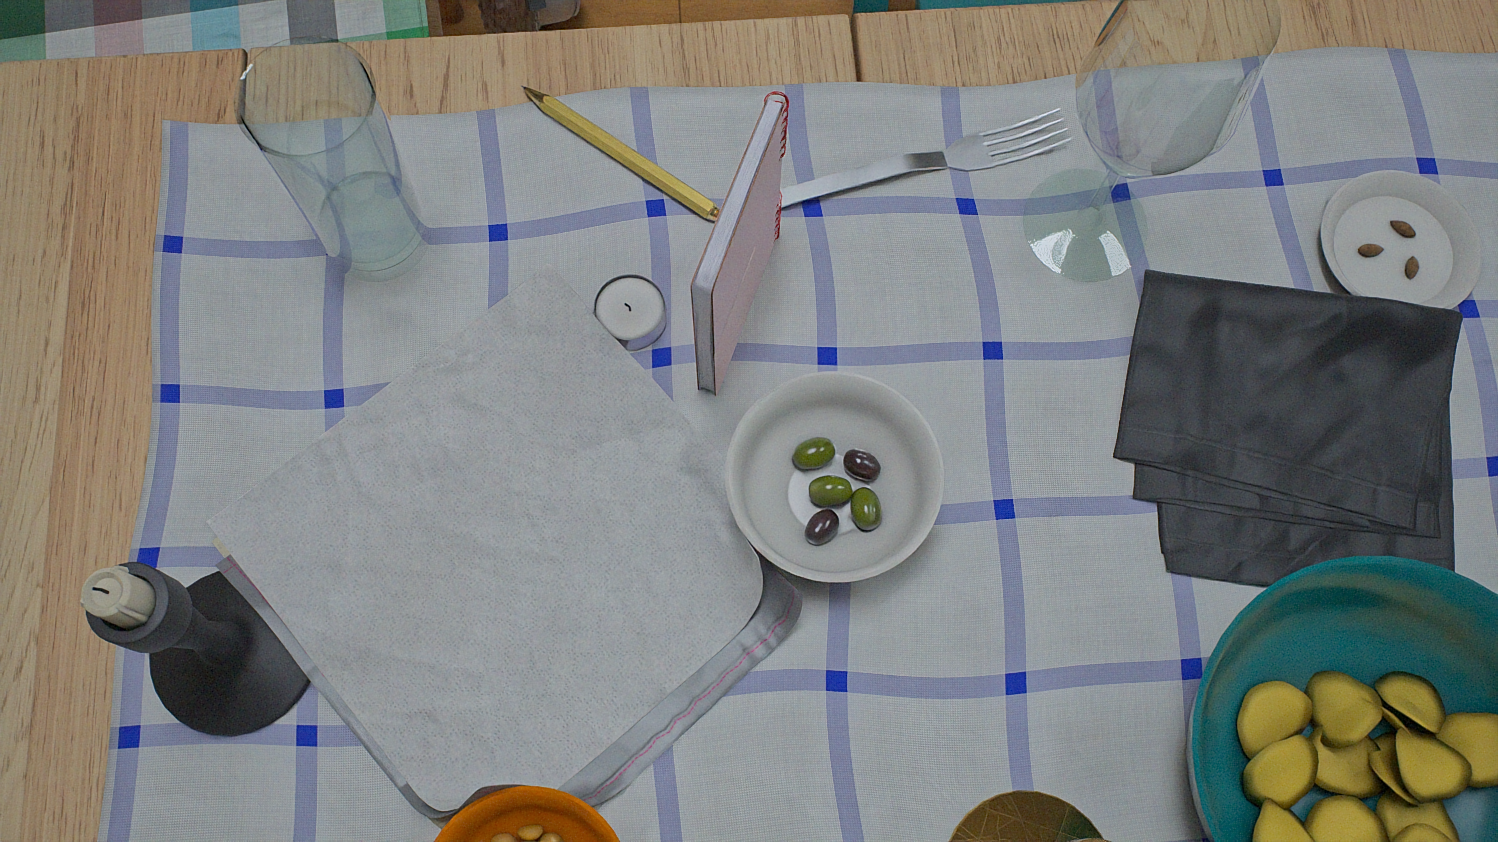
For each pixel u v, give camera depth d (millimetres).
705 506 722
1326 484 725
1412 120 803
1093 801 682
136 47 1136
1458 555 723
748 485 710
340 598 705
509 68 808
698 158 790
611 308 746
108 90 801
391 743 684
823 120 798
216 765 683
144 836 672
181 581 711
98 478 729
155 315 757
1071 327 760
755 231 680
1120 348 757
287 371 748
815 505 720
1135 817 680
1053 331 760
